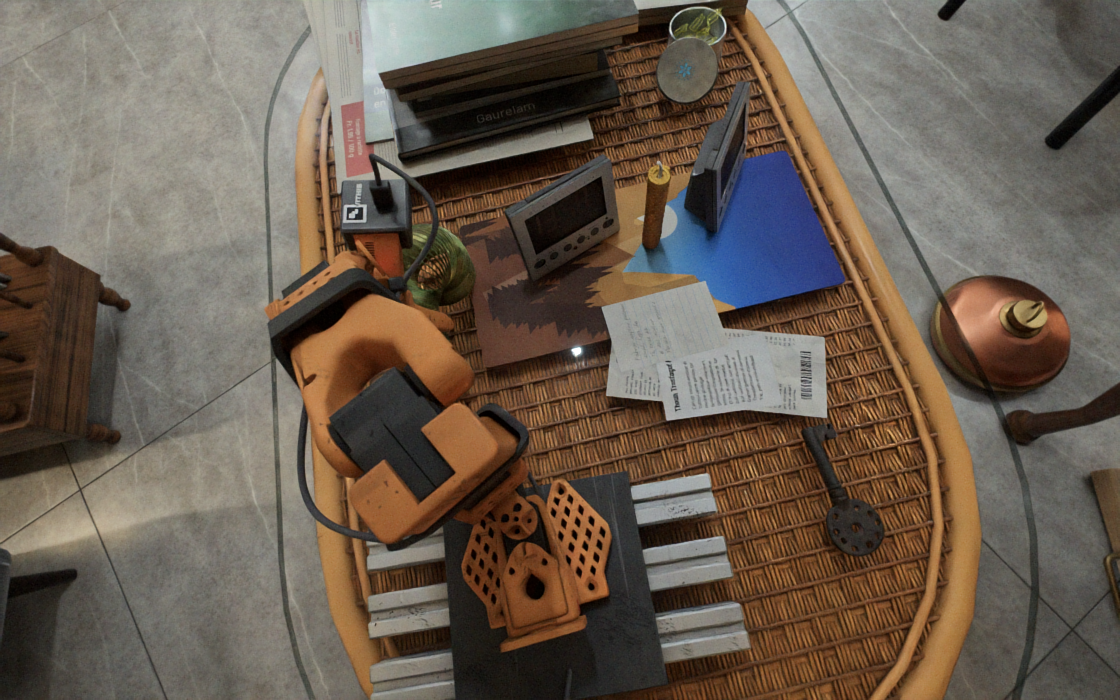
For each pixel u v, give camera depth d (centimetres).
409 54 49.6
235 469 100.7
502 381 51.1
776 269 51.1
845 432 47.5
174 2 145.5
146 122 131.5
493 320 51.3
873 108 118.8
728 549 44.7
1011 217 107.7
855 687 41.1
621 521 41.1
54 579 92.2
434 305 47.6
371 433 19.1
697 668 42.1
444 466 19.0
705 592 44.1
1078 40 121.4
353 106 59.5
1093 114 104.9
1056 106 115.9
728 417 48.7
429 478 18.9
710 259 51.9
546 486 42.4
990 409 95.4
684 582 40.0
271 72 134.4
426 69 49.9
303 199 58.8
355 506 18.1
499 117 55.5
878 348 49.7
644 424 49.1
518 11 50.6
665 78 57.6
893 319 50.0
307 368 23.3
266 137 127.4
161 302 114.0
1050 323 91.7
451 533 41.6
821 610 43.0
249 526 97.0
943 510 44.8
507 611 33.1
